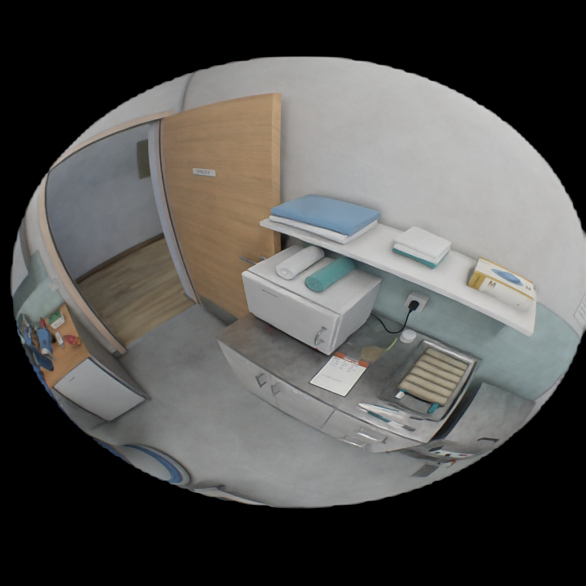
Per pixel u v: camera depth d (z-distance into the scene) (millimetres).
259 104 735
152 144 1356
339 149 888
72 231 2322
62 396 805
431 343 1157
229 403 1716
